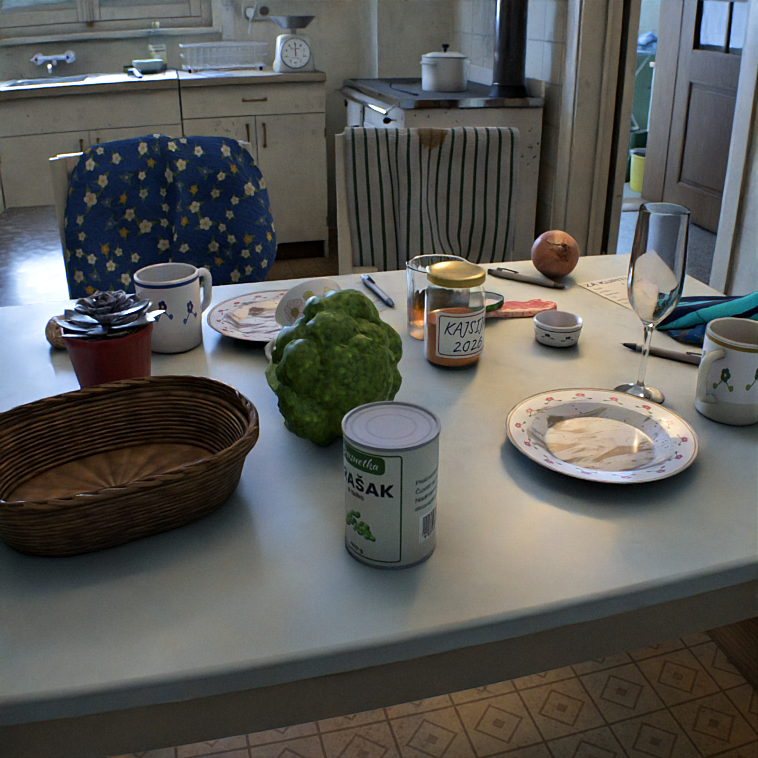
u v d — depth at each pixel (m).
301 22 3.406
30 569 0.605
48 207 3.022
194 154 1.555
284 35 3.433
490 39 3.311
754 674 1.424
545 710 1.402
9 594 0.577
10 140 3.229
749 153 1.890
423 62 2.920
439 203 1.771
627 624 0.686
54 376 0.925
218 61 3.809
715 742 1.320
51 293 2.104
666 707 1.399
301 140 3.578
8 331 1.054
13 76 3.615
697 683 1.450
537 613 0.577
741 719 1.364
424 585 0.599
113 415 0.755
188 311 0.972
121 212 1.540
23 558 0.617
